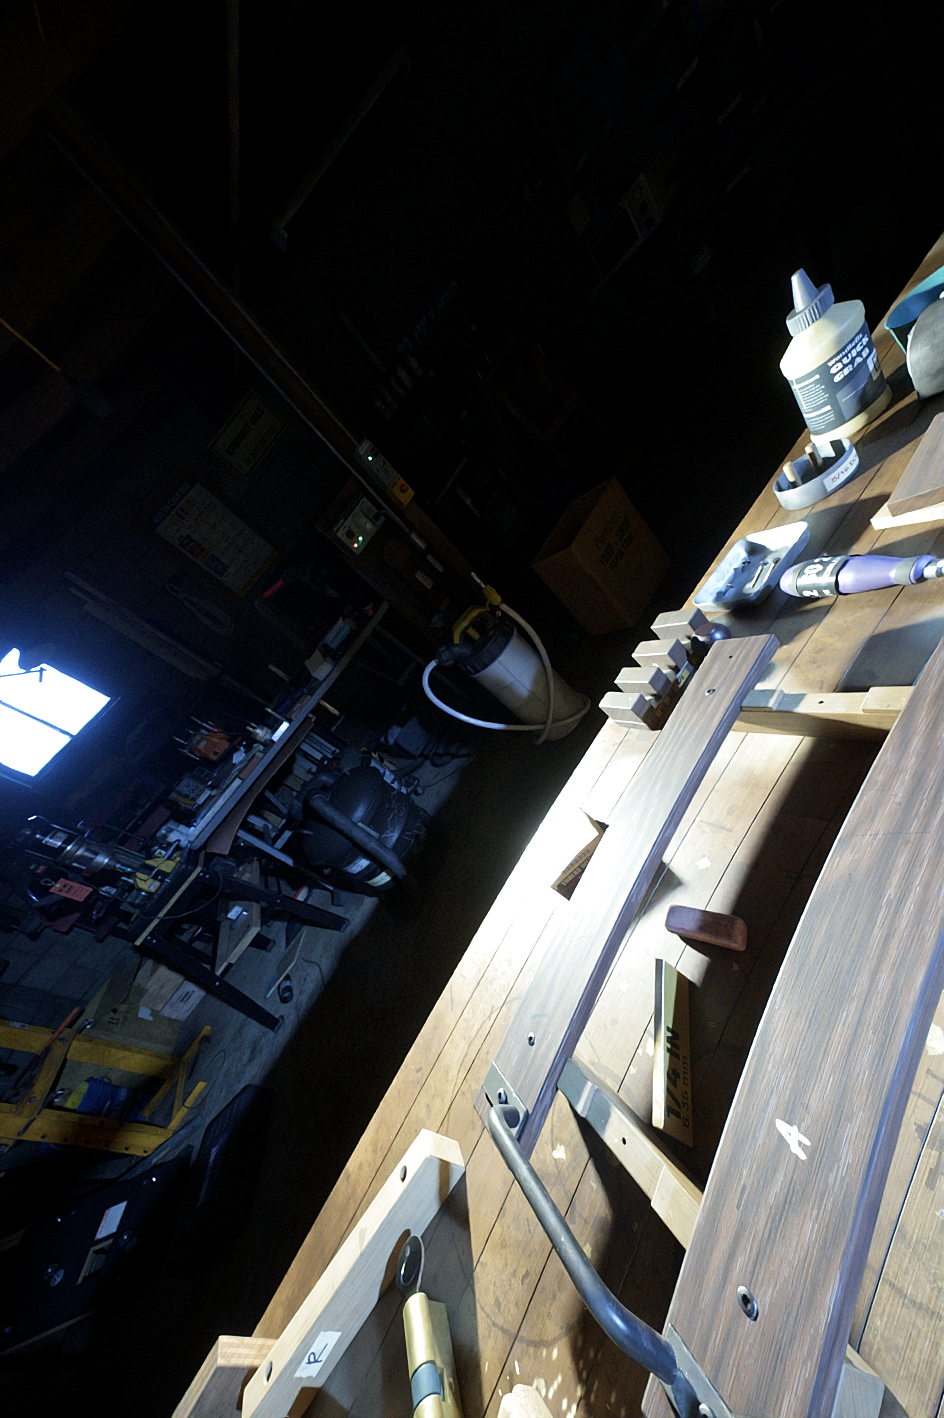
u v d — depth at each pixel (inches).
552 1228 10.38
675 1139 12.77
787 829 14.81
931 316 20.55
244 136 85.05
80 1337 86.31
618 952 16.23
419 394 154.99
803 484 23.82
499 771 93.25
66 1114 97.75
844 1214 9.08
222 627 156.64
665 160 118.10
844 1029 10.16
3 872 142.81
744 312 121.06
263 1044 99.79
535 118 125.44
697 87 113.33
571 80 123.77
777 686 17.97
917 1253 9.78
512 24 124.26
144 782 141.04
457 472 104.03
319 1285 16.15
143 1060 117.58
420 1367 13.35
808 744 15.91
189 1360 69.44
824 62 101.28
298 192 110.27
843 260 107.94
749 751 17.12
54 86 69.92
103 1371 75.95
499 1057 15.04
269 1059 94.95
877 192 99.50
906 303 24.01
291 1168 74.18
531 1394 12.19
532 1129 13.48
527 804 80.51
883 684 15.55
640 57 105.86
